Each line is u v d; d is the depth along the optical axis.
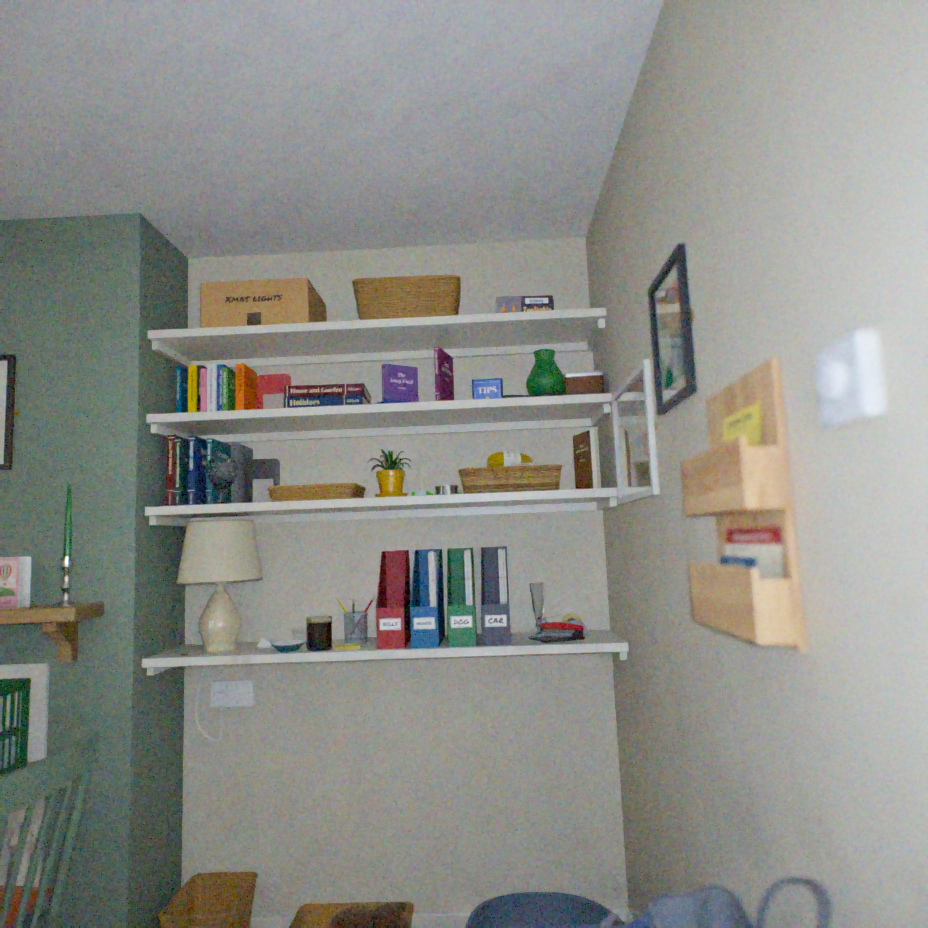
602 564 2.320
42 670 1.991
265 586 2.359
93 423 2.090
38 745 1.968
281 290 2.183
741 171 1.026
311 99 1.650
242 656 2.038
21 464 2.084
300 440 2.414
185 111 1.679
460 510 2.341
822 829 0.861
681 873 1.535
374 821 2.254
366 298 2.181
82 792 1.707
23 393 2.110
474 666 2.298
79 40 1.439
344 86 1.608
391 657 2.020
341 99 1.654
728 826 1.209
